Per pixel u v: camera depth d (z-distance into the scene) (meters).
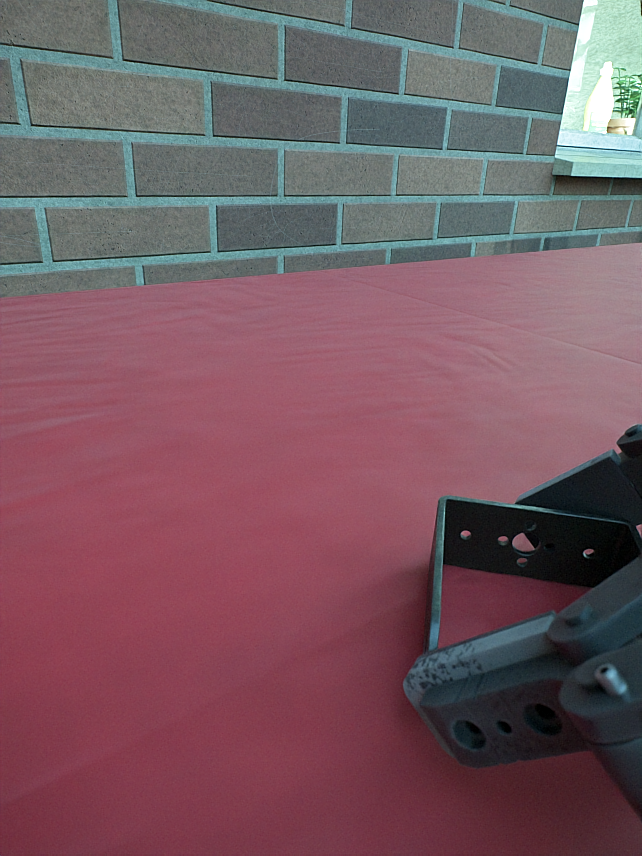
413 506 0.222
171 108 0.732
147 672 0.147
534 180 1.181
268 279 0.622
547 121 1.140
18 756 0.125
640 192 1.423
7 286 0.698
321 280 0.628
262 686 0.144
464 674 0.113
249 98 0.785
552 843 0.113
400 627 0.164
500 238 1.185
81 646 0.154
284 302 0.526
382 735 0.133
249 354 0.385
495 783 0.124
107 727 0.132
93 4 0.646
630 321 0.507
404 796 0.120
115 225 0.744
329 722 0.136
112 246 0.751
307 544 0.198
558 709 0.096
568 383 0.355
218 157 0.789
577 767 0.128
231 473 0.240
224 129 0.780
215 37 0.732
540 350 0.417
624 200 1.396
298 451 0.260
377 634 0.161
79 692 0.141
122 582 0.177
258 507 0.218
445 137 1.006
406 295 0.573
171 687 0.143
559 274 0.718
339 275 0.658
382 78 0.892
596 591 0.100
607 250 0.948
